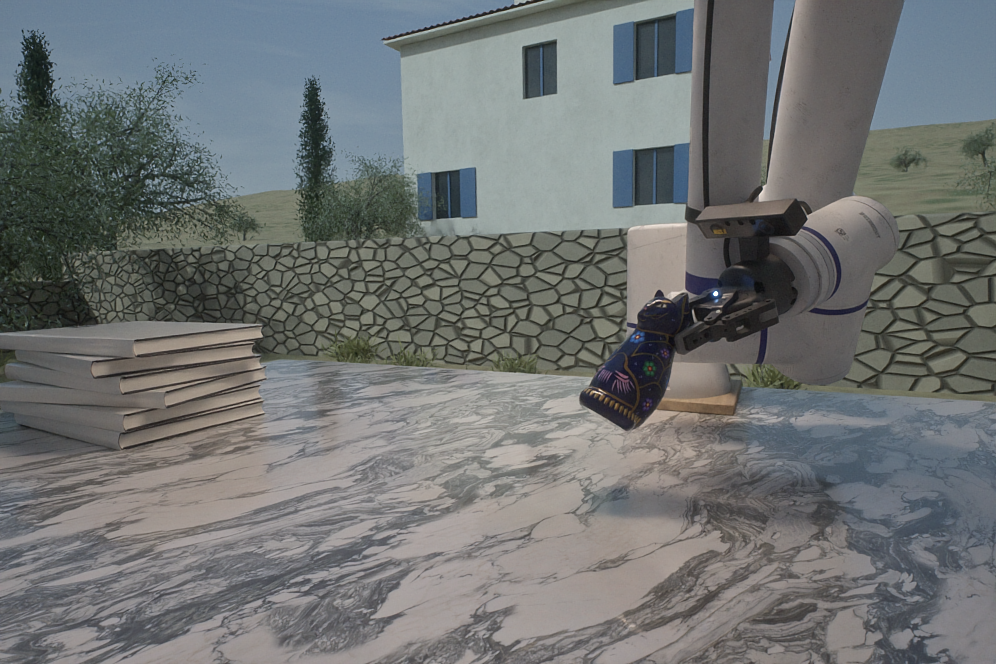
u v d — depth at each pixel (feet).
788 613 1.306
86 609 1.366
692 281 2.593
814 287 2.152
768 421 2.927
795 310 2.237
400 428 2.906
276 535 1.737
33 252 20.736
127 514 1.908
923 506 1.871
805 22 2.349
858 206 2.318
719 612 1.314
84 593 1.435
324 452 2.536
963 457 2.337
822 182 2.700
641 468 2.269
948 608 1.315
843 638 1.215
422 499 1.994
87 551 1.655
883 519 1.780
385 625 1.286
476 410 3.256
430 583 1.456
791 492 2.004
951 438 2.593
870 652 1.170
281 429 2.923
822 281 2.151
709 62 2.144
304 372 4.602
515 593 1.405
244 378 3.218
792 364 2.612
